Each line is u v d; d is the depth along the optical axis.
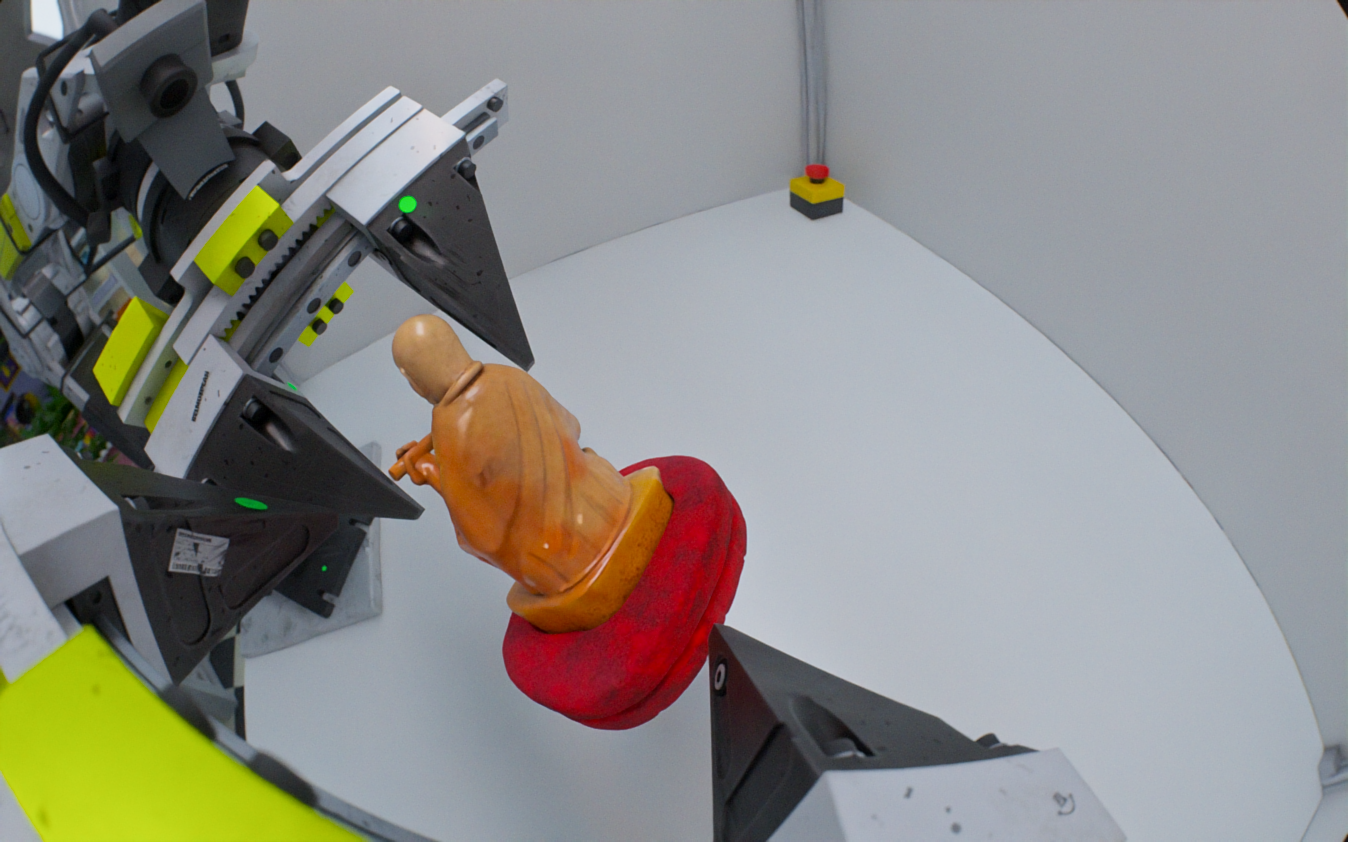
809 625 0.314
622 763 0.269
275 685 0.318
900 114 0.505
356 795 0.252
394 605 0.370
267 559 0.072
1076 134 0.286
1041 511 0.325
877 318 0.510
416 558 0.400
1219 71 0.098
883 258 0.588
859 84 0.539
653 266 0.650
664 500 0.153
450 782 0.264
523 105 0.515
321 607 0.346
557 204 0.647
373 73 0.394
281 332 0.105
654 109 0.588
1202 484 0.269
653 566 0.138
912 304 0.518
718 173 0.706
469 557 0.394
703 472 0.162
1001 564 0.307
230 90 0.143
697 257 0.648
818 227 0.663
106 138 0.061
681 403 0.472
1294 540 0.143
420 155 0.107
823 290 0.557
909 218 0.602
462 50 0.425
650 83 0.554
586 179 0.635
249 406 0.090
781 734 0.052
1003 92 0.340
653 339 0.543
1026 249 0.427
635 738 0.280
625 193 0.676
